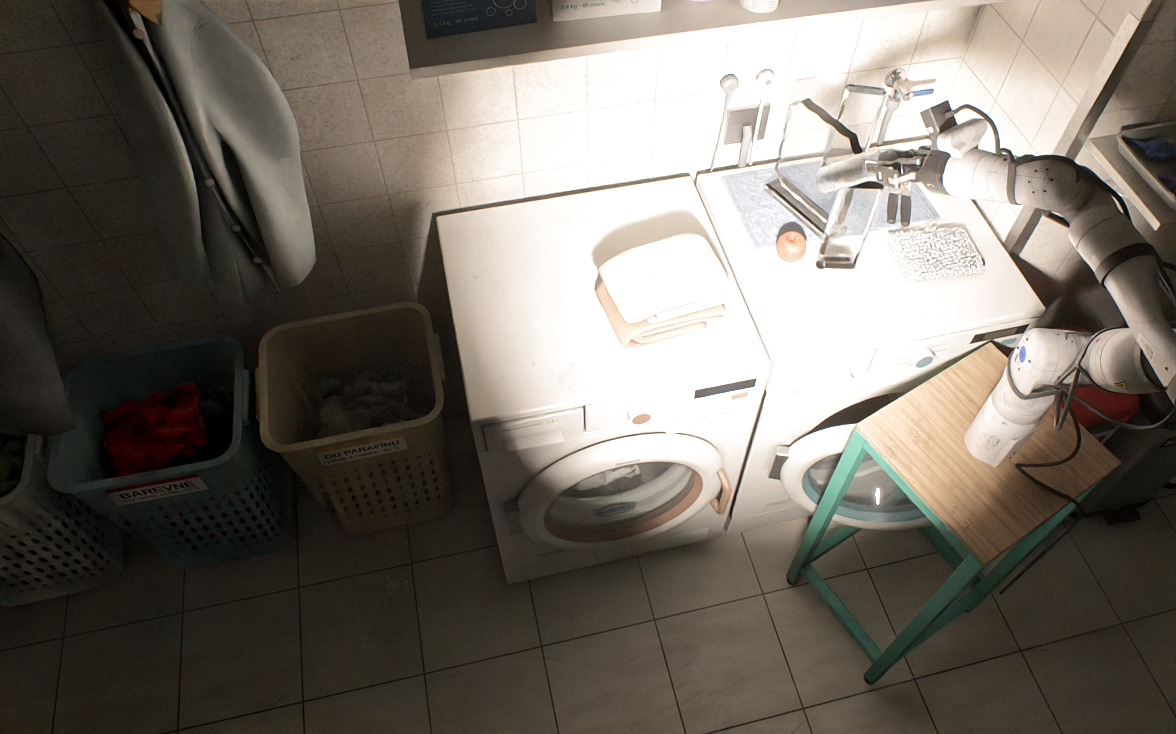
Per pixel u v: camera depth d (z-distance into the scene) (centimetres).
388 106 171.1
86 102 154.8
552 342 172.0
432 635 221.8
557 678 216.0
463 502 244.1
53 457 187.7
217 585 228.7
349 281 207.5
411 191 189.9
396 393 218.9
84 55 147.8
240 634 221.1
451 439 256.1
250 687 213.4
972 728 210.1
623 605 227.2
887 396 232.3
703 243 175.0
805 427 197.9
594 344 171.9
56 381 169.8
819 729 209.6
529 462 178.5
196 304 201.4
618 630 223.3
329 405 214.5
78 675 214.3
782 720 210.8
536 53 142.8
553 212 193.3
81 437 199.3
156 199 161.0
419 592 228.5
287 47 155.9
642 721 210.2
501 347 171.1
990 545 152.9
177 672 215.2
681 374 167.9
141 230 180.5
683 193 197.5
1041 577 233.2
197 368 212.5
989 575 210.4
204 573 230.6
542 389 165.4
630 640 221.8
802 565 218.7
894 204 192.3
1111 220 109.3
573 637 222.1
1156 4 143.2
